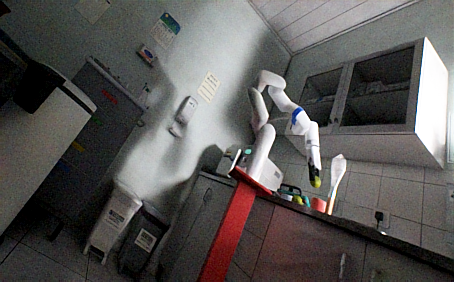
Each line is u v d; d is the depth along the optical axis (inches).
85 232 68.86
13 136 37.68
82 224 68.86
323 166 69.50
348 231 35.26
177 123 88.65
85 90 58.60
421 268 26.96
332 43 102.10
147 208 67.30
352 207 56.04
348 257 32.79
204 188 80.05
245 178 43.94
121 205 64.20
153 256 77.33
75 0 77.76
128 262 63.74
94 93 59.52
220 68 102.60
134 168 78.76
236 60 107.70
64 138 43.36
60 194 52.79
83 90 58.37
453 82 54.26
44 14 72.72
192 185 87.95
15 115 38.60
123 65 82.29
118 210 63.75
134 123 63.67
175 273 65.37
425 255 26.86
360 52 84.35
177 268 65.95
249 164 46.50
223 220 42.10
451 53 58.37
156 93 86.66
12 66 66.86
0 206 36.93
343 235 35.21
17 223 49.86
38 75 38.53
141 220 66.59
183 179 86.60
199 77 96.71
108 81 61.65
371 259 30.91
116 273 60.01
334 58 94.93
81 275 48.94
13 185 37.73
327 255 35.46
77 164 55.29
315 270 35.66
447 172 45.90
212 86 98.94
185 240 70.95
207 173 83.43
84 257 56.02
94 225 61.36
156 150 83.38
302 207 43.14
